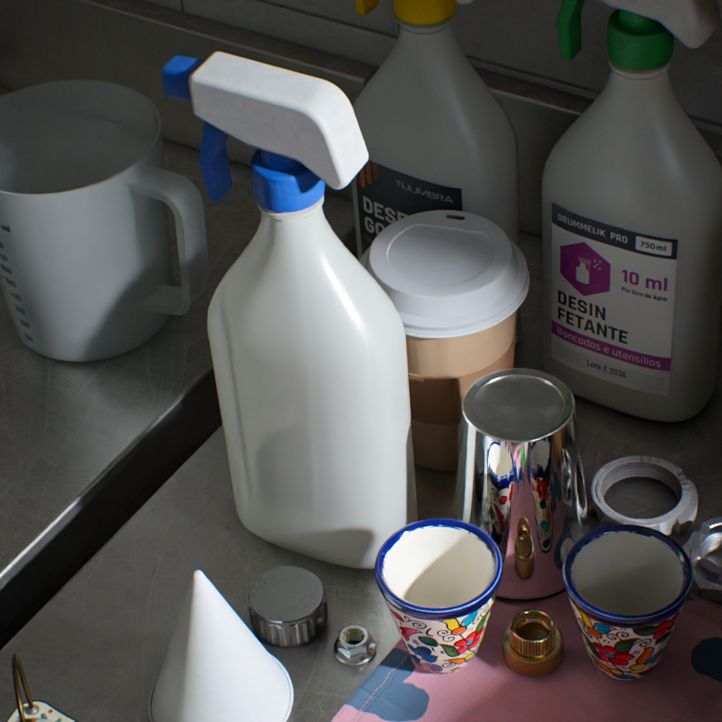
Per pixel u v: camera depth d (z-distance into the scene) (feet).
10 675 2.951
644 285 3.093
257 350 2.811
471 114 3.118
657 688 2.836
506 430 2.833
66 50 4.267
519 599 2.982
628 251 3.064
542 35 3.529
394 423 2.878
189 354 3.648
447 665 2.844
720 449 3.239
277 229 2.692
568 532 2.942
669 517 3.067
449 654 2.815
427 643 2.791
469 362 3.056
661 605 2.832
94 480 3.387
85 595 3.074
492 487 2.873
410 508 3.043
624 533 2.818
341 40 3.841
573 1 2.907
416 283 2.993
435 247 3.070
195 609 2.701
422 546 2.868
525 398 2.892
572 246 3.131
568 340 3.275
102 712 2.879
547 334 3.323
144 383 3.589
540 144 3.607
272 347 2.791
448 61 3.097
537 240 3.749
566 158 3.053
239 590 3.059
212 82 2.579
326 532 3.017
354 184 3.338
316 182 2.649
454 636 2.772
